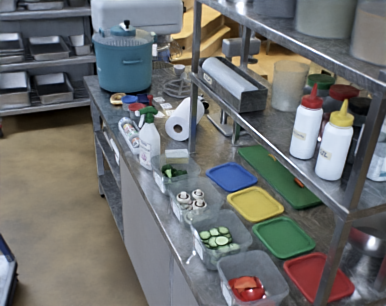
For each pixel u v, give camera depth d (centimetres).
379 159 104.8
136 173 172.8
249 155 185.6
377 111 84.2
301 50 101.8
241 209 155.2
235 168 178.5
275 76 529.0
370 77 83.7
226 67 151.3
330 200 101.5
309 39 104.9
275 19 121.1
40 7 338.0
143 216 184.0
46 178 322.4
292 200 159.0
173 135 196.6
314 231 146.8
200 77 162.3
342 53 96.2
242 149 189.8
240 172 176.1
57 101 379.1
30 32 395.1
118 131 202.5
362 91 349.1
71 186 315.0
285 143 123.2
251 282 119.5
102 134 271.4
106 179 289.8
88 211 291.2
